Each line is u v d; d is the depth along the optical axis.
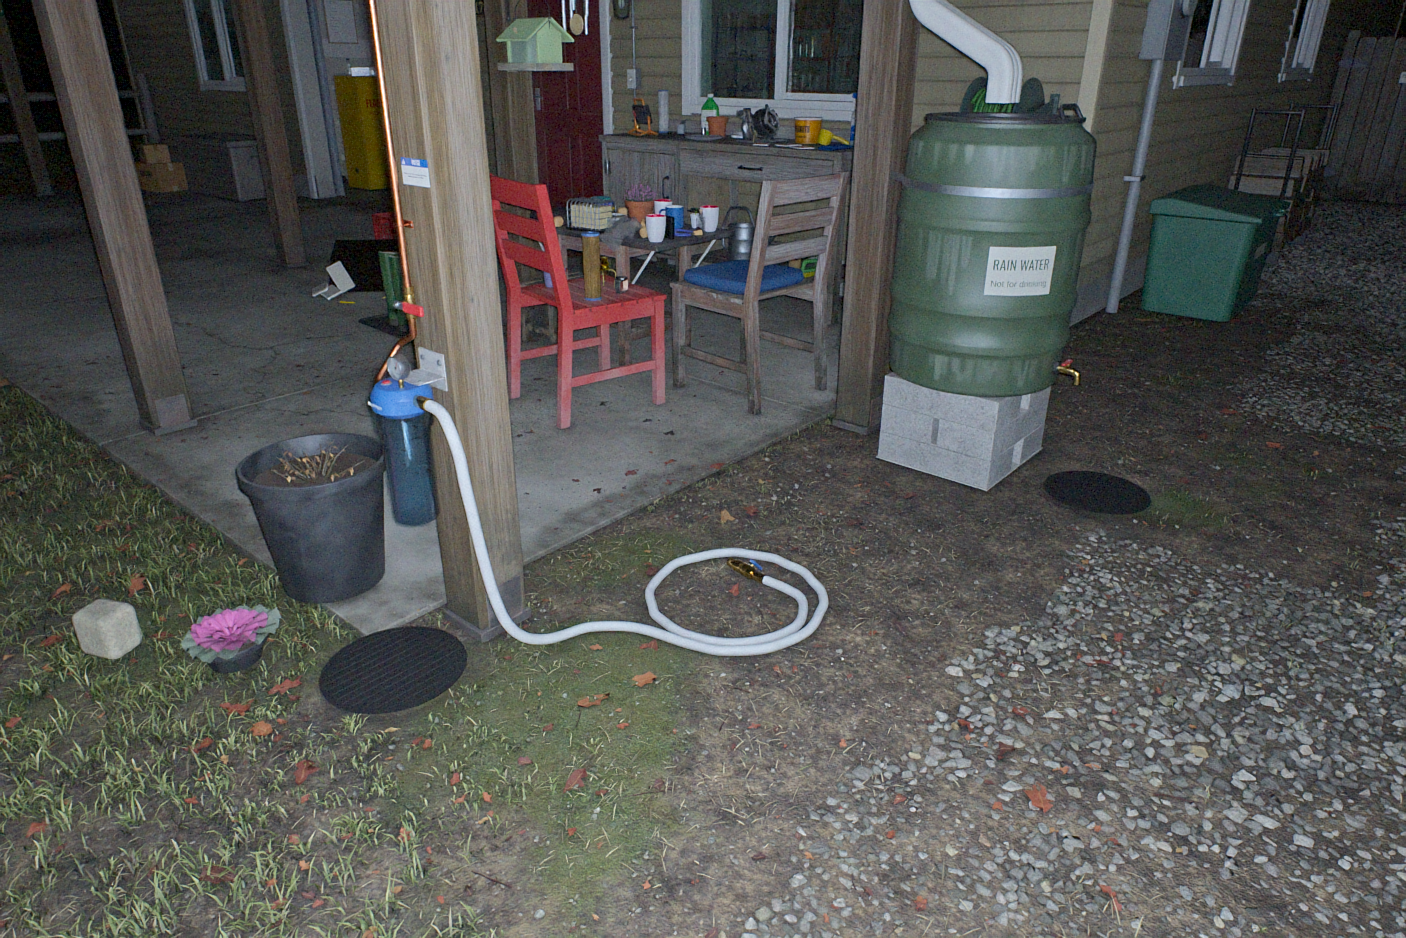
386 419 3.441
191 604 2.266
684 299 3.619
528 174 4.225
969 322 2.708
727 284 3.447
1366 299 5.293
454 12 1.651
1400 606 2.285
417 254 1.813
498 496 2.041
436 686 1.969
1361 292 5.473
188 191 9.416
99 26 2.835
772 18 11.466
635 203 4.053
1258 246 4.805
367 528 2.255
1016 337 2.710
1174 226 4.779
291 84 8.627
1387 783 1.729
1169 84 4.876
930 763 1.767
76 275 5.720
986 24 4.302
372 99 9.168
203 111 10.042
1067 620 2.222
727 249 5.206
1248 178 6.066
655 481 2.941
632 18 5.638
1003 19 4.246
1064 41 4.104
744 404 3.609
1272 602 2.307
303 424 3.390
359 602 2.276
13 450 3.195
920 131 2.726
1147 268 4.949
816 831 1.607
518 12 3.958
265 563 2.459
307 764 1.757
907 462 3.054
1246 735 1.849
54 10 2.740
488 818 1.634
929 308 2.756
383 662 2.049
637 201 4.065
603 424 3.403
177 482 2.919
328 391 3.730
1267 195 6.116
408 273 1.829
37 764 1.783
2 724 1.889
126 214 3.026
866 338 3.194
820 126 4.814
